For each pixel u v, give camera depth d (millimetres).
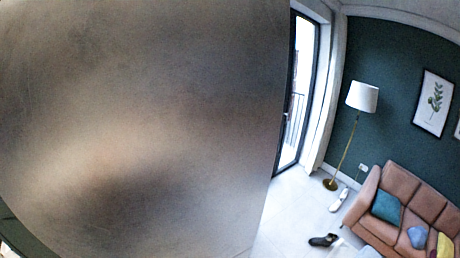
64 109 108
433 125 677
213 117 242
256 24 207
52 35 59
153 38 144
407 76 876
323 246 1167
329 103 1674
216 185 314
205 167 276
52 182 112
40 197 95
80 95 117
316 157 2115
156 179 228
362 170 1693
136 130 180
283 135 1895
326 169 2262
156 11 128
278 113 327
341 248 1090
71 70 98
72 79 103
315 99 1927
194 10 152
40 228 88
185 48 172
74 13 66
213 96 226
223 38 192
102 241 197
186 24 157
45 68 70
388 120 1249
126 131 172
